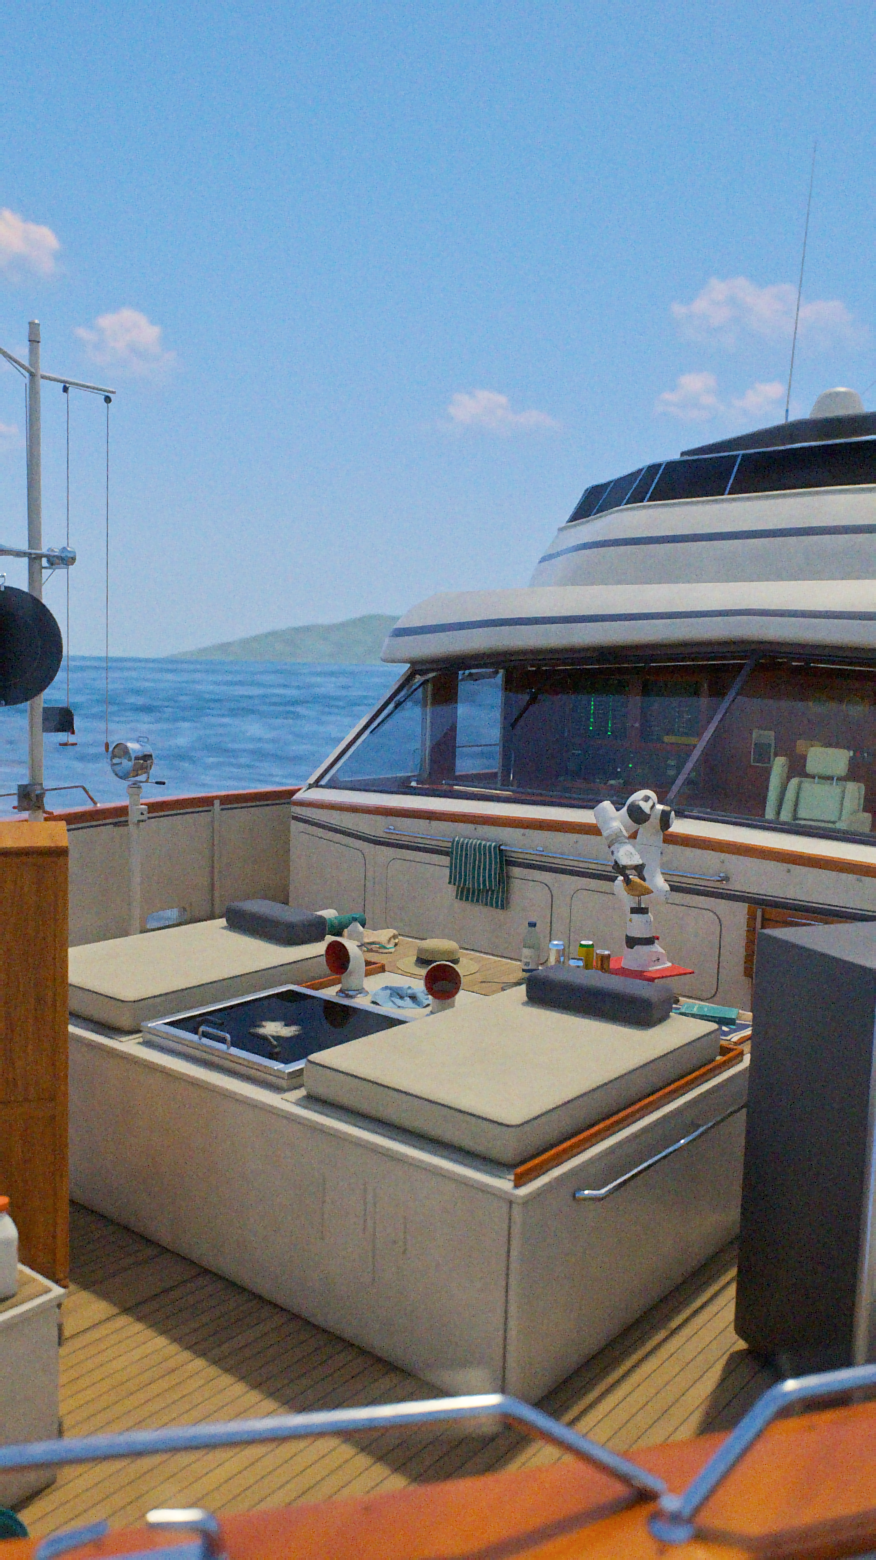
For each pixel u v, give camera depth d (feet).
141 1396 9.657
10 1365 8.237
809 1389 4.408
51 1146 10.580
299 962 14.620
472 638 24.703
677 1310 11.212
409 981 15.155
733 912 17.752
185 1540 4.187
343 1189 10.414
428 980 13.431
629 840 18.786
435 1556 4.148
